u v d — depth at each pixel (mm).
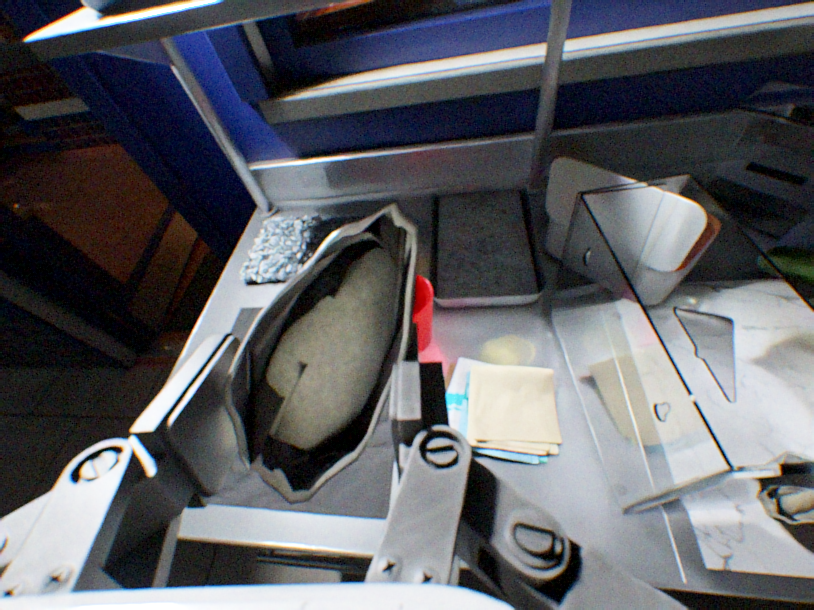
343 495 401
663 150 616
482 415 410
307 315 97
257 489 420
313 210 736
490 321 507
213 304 619
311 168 700
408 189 725
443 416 85
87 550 59
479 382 429
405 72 580
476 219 602
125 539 77
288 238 654
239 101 628
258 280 621
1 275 1253
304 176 714
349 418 100
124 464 73
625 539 338
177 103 640
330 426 100
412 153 657
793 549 314
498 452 394
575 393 427
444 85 568
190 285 1996
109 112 648
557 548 59
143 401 1586
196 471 88
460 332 504
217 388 99
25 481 1448
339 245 93
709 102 570
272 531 392
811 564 307
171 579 1155
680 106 579
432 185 711
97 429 1539
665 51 509
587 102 585
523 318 501
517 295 499
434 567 54
